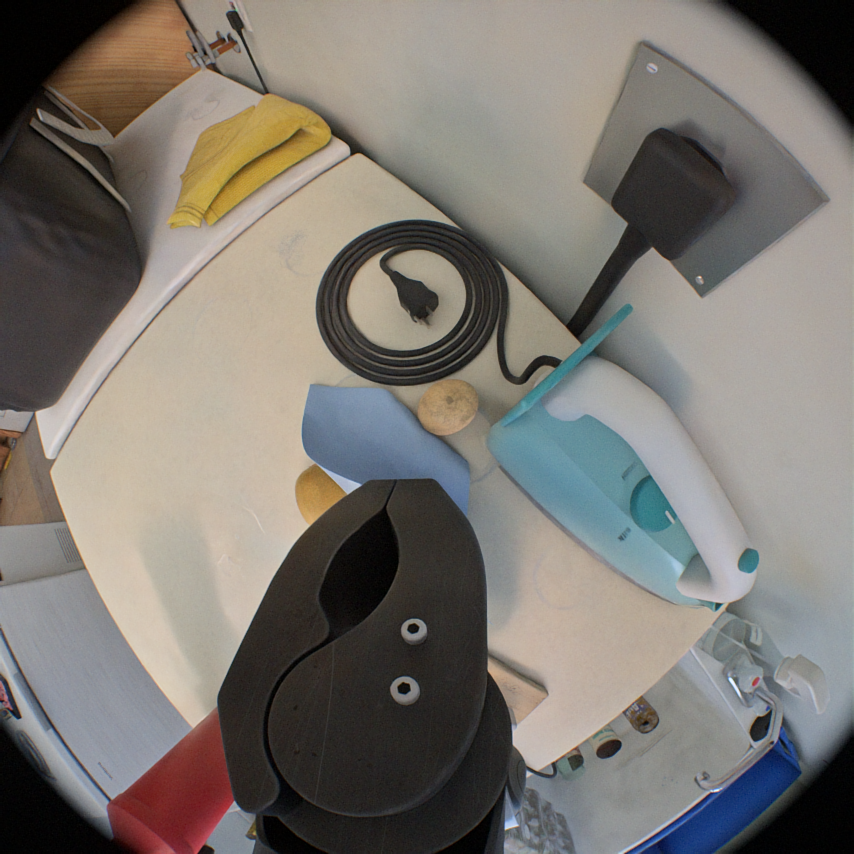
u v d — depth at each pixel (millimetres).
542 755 248
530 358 296
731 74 63
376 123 326
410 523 111
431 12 139
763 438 203
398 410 282
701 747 408
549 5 92
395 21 163
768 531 246
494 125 214
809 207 77
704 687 397
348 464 273
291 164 330
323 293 312
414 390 297
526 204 270
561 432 214
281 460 295
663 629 259
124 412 310
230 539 288
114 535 294
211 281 323
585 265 271
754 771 416
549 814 430
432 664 66
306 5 181
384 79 244
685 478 140
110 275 274
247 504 292
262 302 315
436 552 97
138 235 344
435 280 308
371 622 77
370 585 122
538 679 261
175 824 100
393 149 353
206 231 333
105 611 987
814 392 137
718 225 133
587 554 273
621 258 195
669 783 383
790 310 126
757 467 225
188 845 92
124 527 294
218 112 374
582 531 237
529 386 293
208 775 163
